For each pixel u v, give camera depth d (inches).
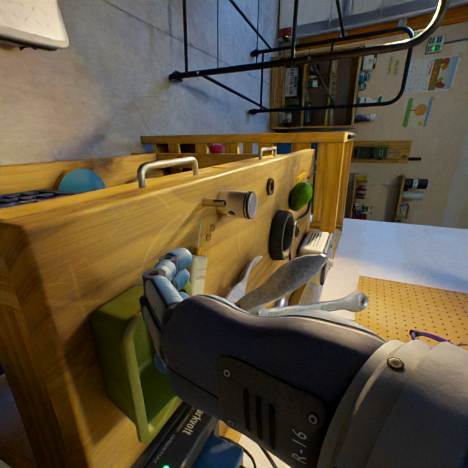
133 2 51.03
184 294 7.70
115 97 49.76
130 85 52.43
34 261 7.16
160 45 58.20
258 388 3.52
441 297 38.51
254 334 3.84
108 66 47.78
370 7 105.00
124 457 11.35
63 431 9.78
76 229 8.09
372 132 119.95
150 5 54.64
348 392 2.88
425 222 122.59
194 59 69.26
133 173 47.68
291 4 114.65
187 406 14.73
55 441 13.75
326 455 2.79
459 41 100.61
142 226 10.55
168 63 61.01
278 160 25.45
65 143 42.67
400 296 38.87
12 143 36.57
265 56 110.91
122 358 7.66
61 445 13.59
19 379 13.16
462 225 117.47
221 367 3.83
